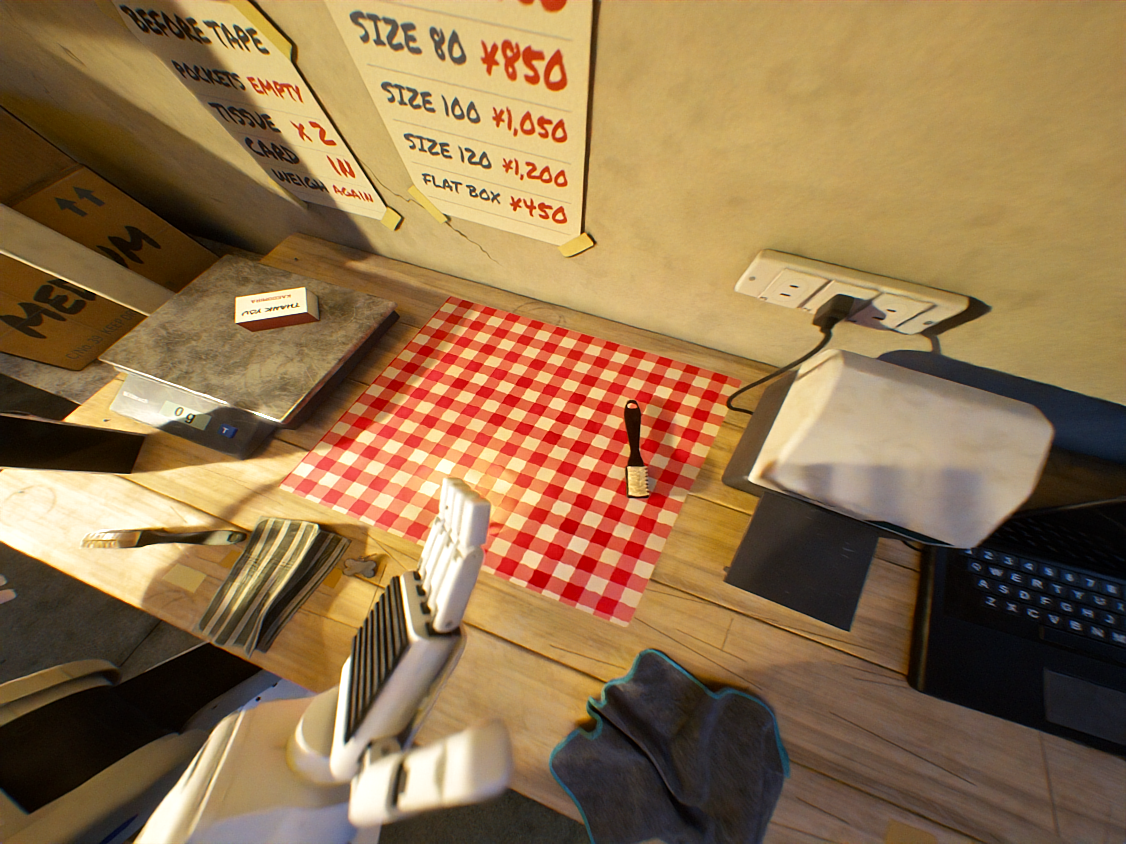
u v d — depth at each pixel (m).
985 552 0.353
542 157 0.282
